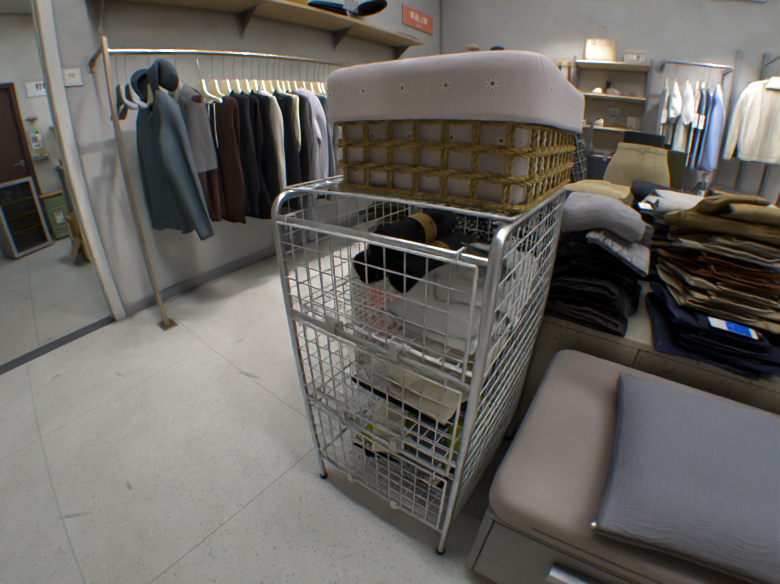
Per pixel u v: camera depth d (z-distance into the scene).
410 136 0.430
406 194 0.454
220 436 1.023
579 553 0.401
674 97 2.081
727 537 0.283
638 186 1.182
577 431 0.553
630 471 0.401
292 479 0.897
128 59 1.329
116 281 1.624
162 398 1.161
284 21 1.955
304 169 1.913
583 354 0.760
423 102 0.380
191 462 0.920
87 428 0.985
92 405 1.088
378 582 0.644
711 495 0.326
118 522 0.707
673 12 2.083
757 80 1.903
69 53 1.105
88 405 1.086
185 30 1.497
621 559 0.359
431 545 0.724
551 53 2.877
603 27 2.488
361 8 2.276
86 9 1.085
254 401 1.179
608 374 0.684
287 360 1.399
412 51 3.139
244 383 1.264
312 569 0.668
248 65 1.885
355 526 0.774
